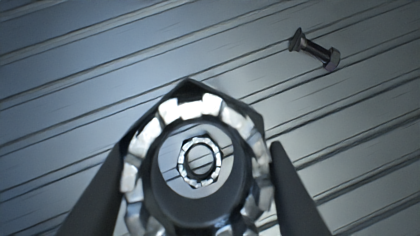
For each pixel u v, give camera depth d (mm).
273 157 109
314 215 89
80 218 83
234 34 383
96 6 367
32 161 346
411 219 389
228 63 391
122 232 351
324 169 382
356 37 400
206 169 366
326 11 398
